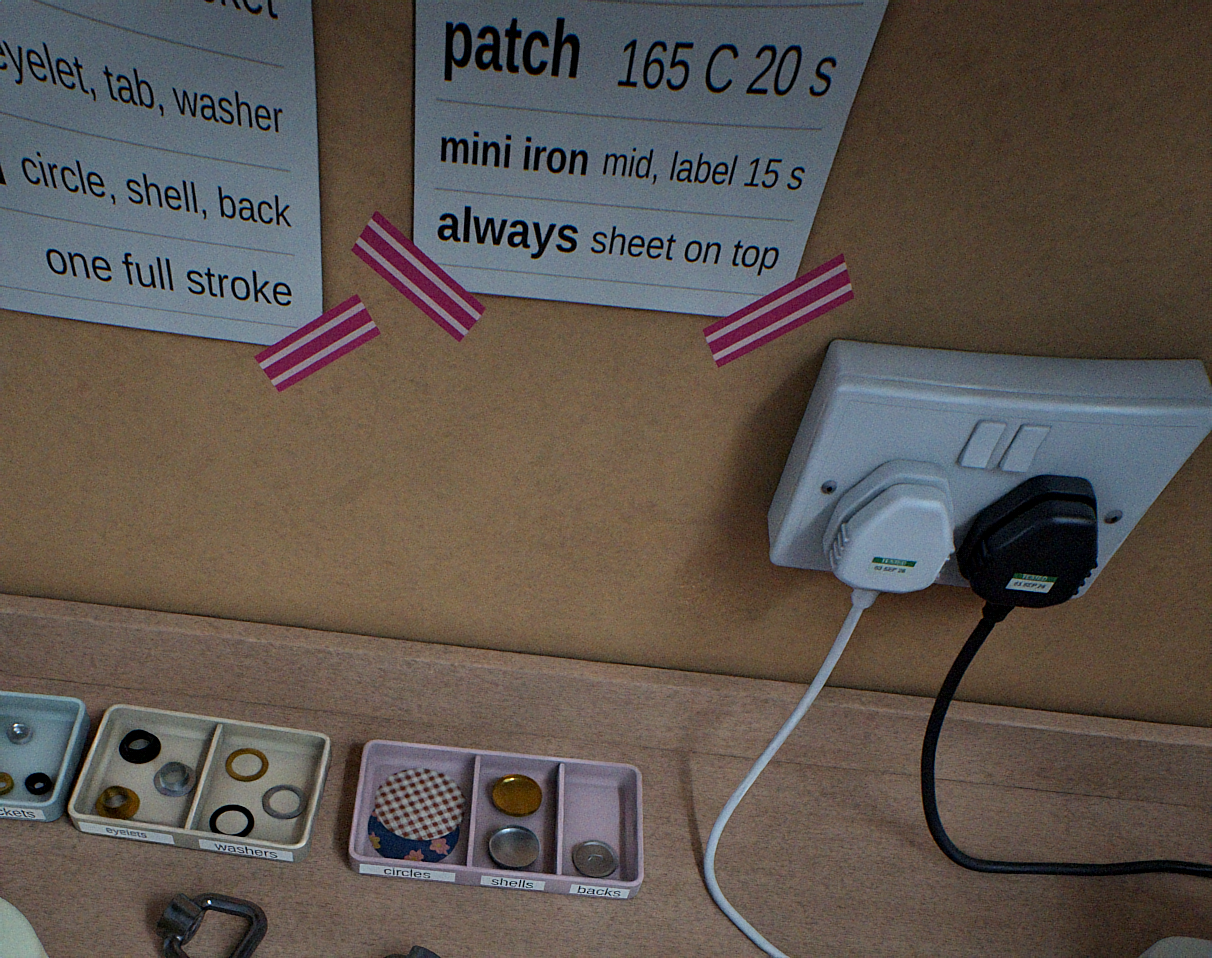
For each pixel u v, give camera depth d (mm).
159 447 499
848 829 597
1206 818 617
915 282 409
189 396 476
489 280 420
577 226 400
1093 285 409
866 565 447
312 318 439
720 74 361
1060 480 429
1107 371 423
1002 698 583
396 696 602
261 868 559
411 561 541
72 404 484
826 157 377
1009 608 467
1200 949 532
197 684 609
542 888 555
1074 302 413
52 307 445
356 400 470
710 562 525
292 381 462
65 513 536
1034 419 414
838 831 596
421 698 601
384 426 479
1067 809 614
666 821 592
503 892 561
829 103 366
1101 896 583
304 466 501
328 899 552
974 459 426
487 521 517
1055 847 599
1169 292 411
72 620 576
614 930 553
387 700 605
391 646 579
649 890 567
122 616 578
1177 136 378
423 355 450
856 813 603
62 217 416
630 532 515
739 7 350
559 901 560
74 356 465
